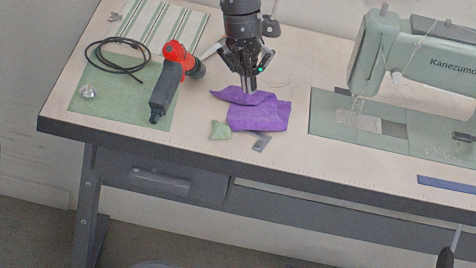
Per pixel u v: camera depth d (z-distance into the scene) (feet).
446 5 7.045
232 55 5.829
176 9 6.796
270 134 5.720
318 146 5.751
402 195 5.538
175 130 5.475
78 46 5.980
